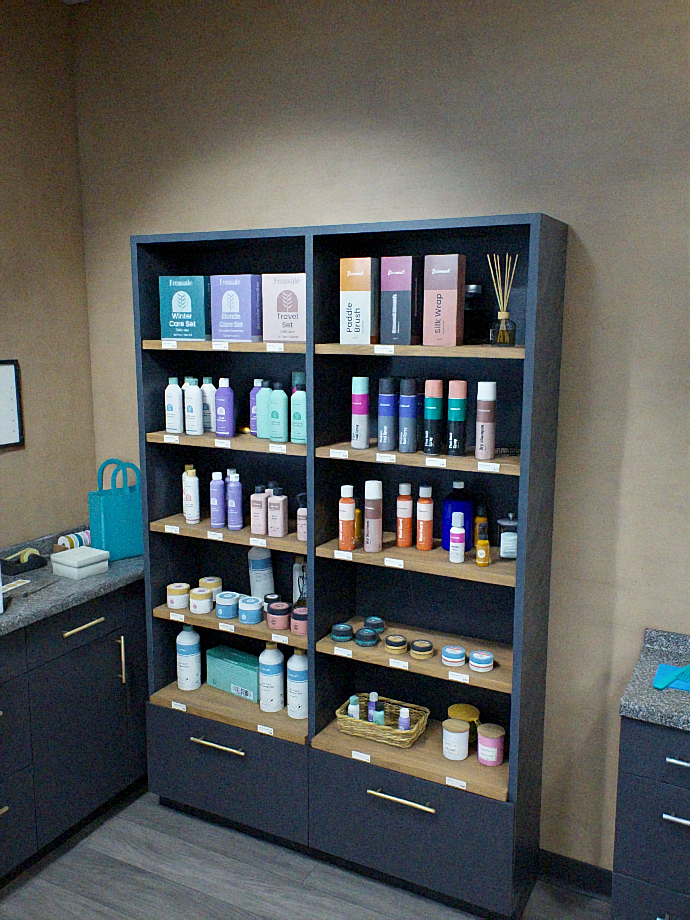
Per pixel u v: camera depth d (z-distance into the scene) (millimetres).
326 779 2630
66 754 2731
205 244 2712
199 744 2862
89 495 3034
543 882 2668
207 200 2889
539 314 2148
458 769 2463
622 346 2319
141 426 2794
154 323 2793
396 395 2434
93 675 2809
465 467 2281
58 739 2693
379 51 2518
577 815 2597
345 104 2595
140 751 3061
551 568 2512
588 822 2583
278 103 2703
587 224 2314
